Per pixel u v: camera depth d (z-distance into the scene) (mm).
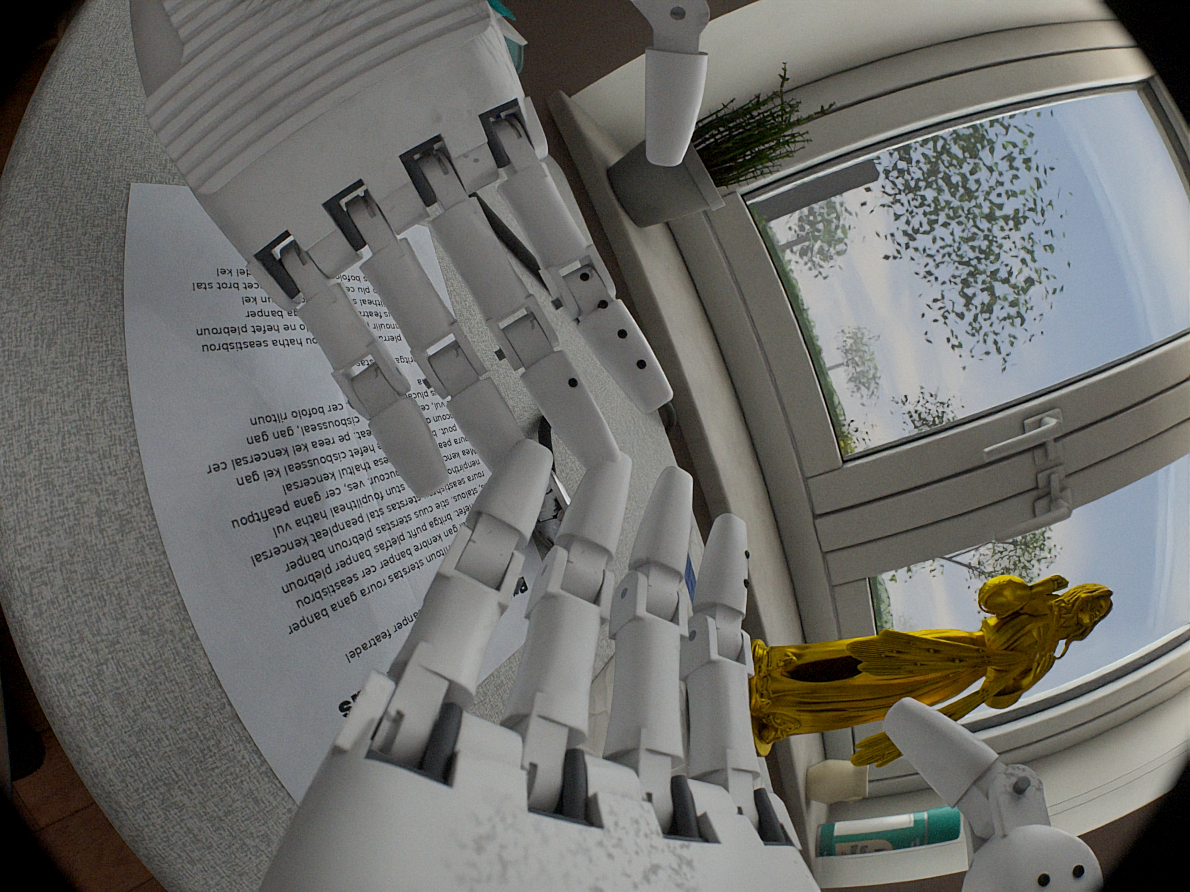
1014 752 400
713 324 563
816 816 446
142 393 68
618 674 79
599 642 192
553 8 364
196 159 51
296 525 97
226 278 92
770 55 361
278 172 64
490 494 87
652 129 79
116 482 59
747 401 561
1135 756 197
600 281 109
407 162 81
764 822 55
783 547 574
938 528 464
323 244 83
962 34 276
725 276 541
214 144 51
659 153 83
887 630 195
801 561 562
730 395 530
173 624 62
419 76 65
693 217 543
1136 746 209
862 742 199
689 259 559
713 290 553
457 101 73
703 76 67
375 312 138
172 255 77
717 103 452
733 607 99
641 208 379
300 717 79
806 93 426
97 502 54
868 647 199
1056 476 354
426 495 102
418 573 126
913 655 187
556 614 77
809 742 471
